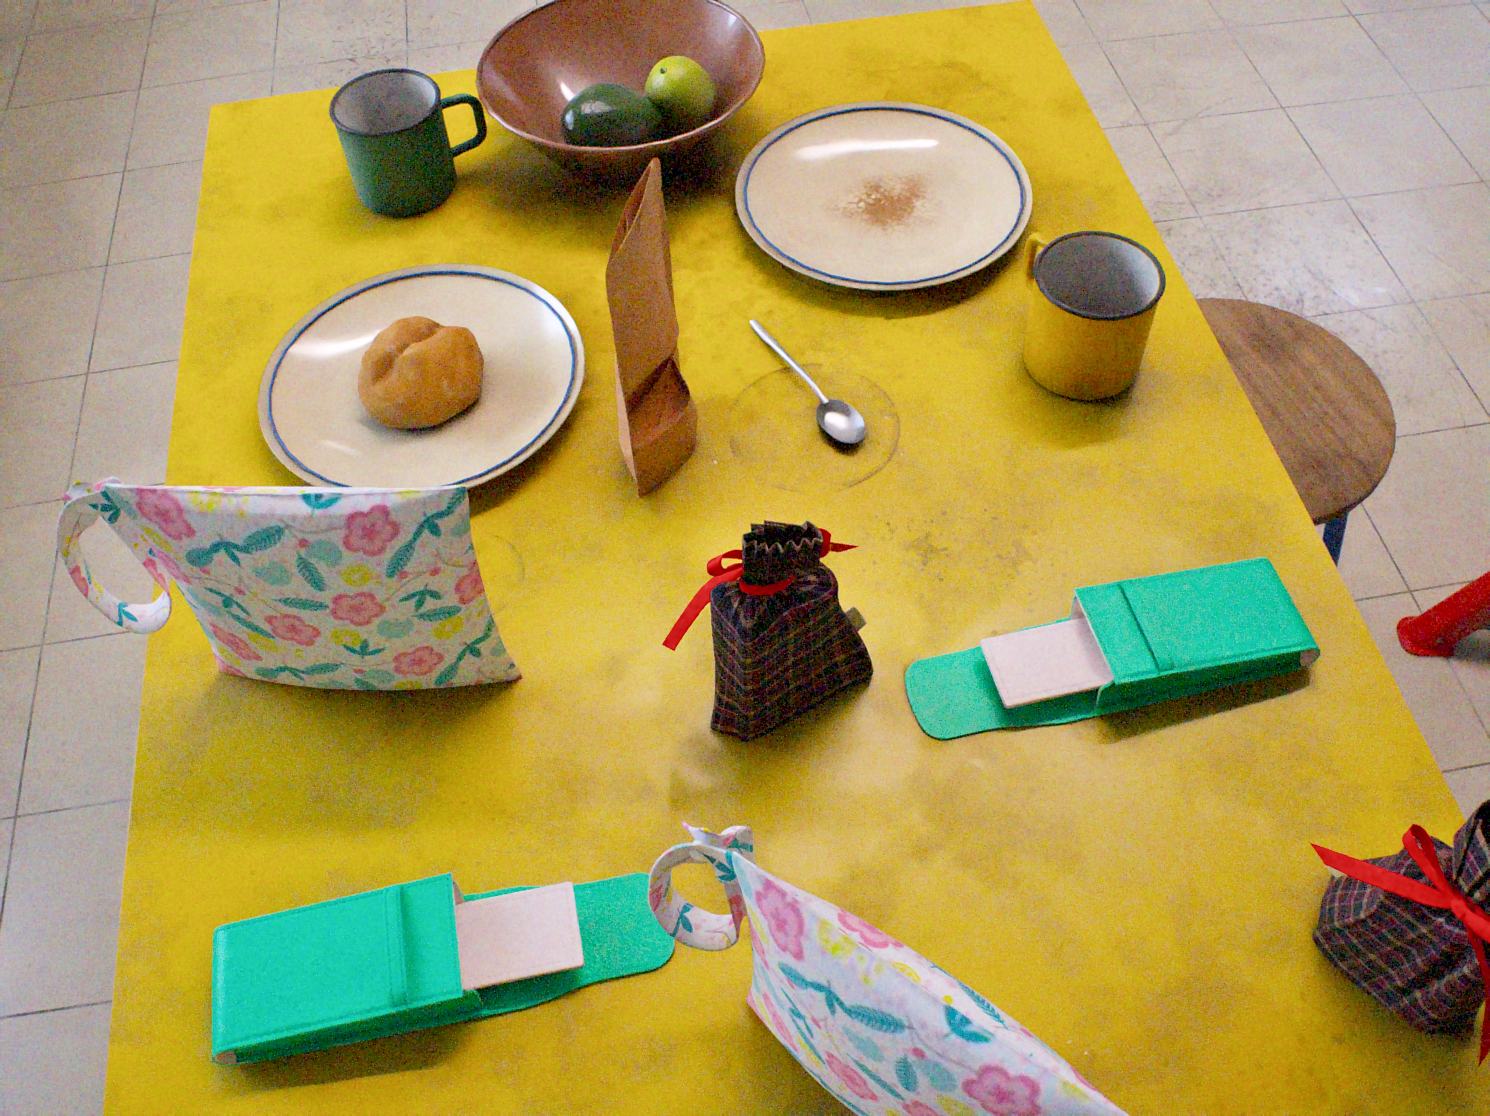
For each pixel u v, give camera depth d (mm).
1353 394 1339
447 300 1019
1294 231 2156
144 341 2094
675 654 840
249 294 1048
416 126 1034
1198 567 865
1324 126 2315
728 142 1139
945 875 749
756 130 1147
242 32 2598
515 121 1089
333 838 774
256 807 787
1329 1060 681
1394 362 1980
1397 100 2354
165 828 780
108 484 701
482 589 759
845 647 790
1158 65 2431
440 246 1073
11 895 1553
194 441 959
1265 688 811
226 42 2580
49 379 2052
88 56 2574
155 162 2363
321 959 701
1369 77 2396
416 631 765
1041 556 875
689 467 928
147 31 2616
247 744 812
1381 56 2434
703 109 1102
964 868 751
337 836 774
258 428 964
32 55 2586
